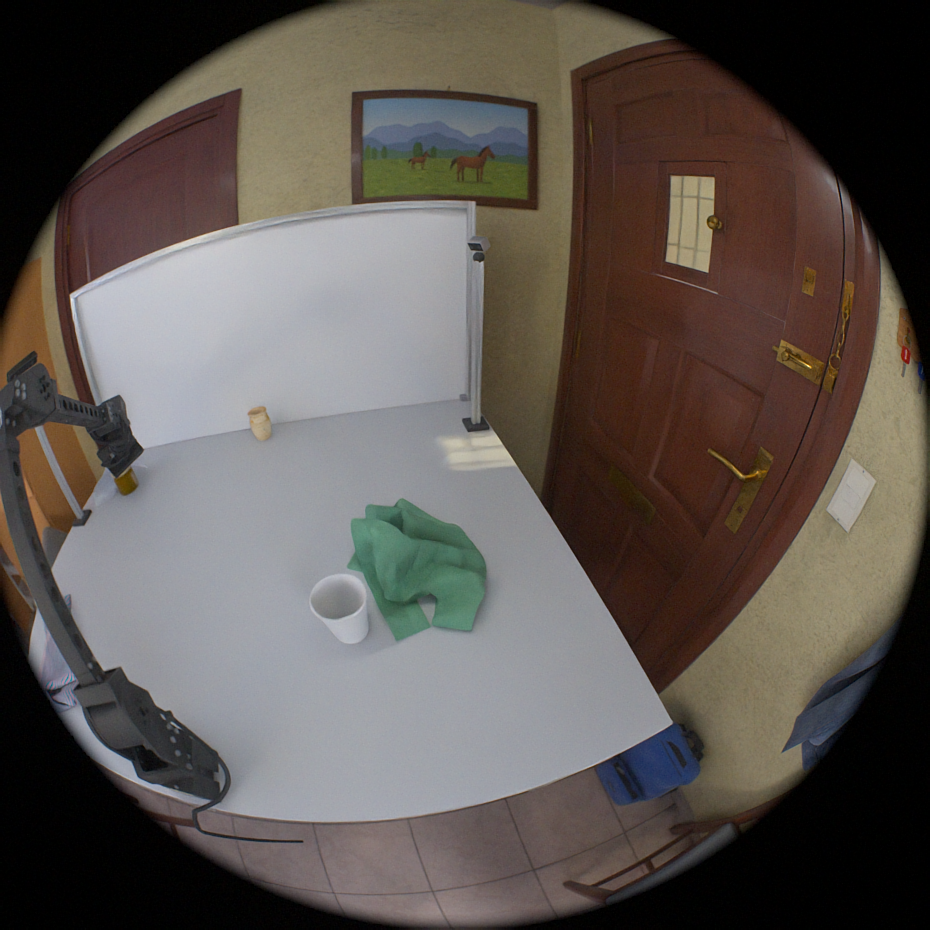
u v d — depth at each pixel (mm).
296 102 678
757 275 497
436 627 511
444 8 506
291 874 477
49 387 244
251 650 451
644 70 458
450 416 1049
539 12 531
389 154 869
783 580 524
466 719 390
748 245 490
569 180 1000
